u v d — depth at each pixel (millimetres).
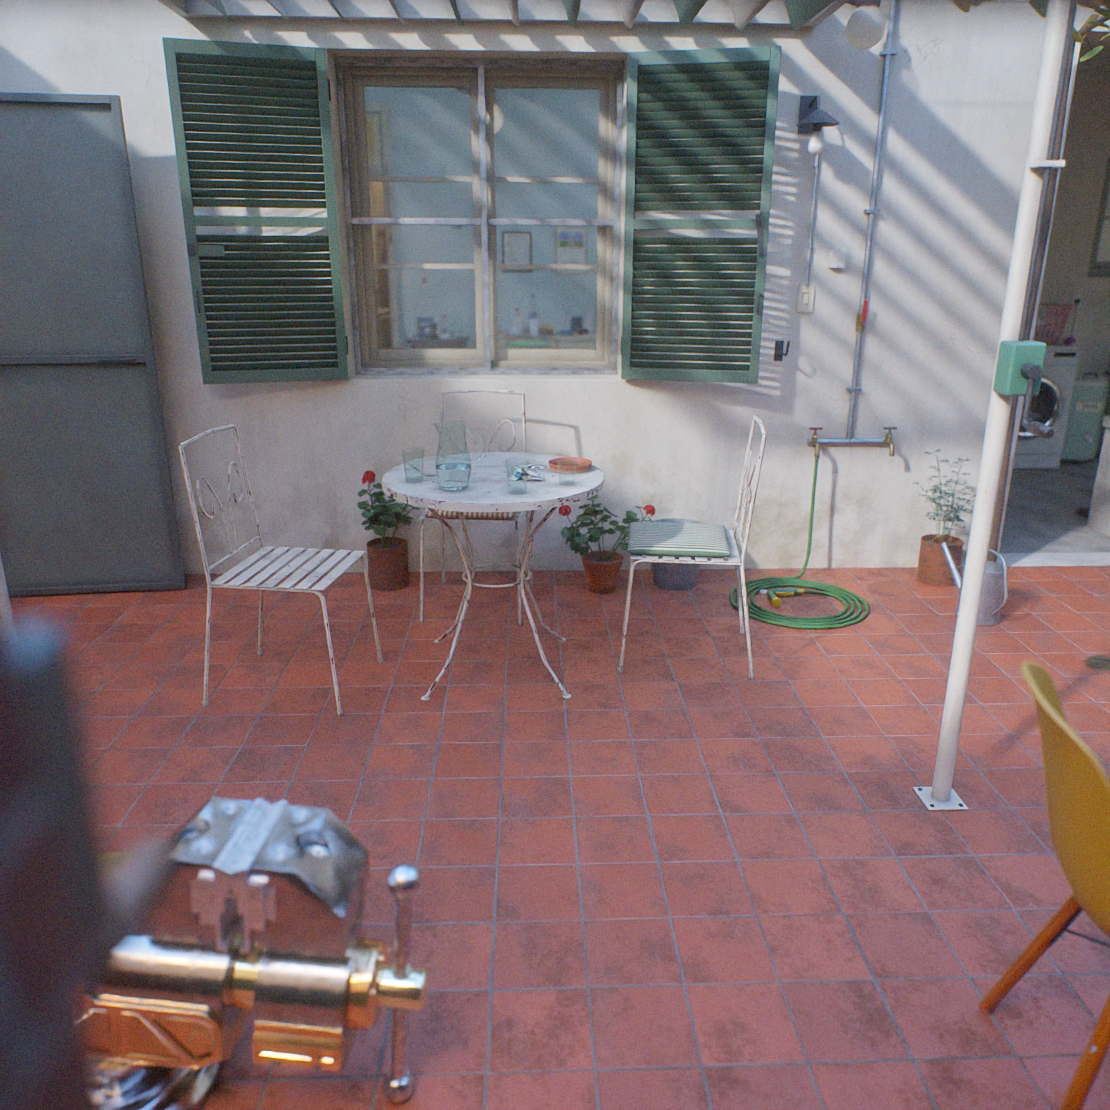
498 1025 1798
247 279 3763
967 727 2937
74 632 3630
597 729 2913
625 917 2091
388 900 2143
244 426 4087
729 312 3879
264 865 1410
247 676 3263
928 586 4176
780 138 3805
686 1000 1862
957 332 4085
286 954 1515
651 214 3878
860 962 1963
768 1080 1682
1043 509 5440
